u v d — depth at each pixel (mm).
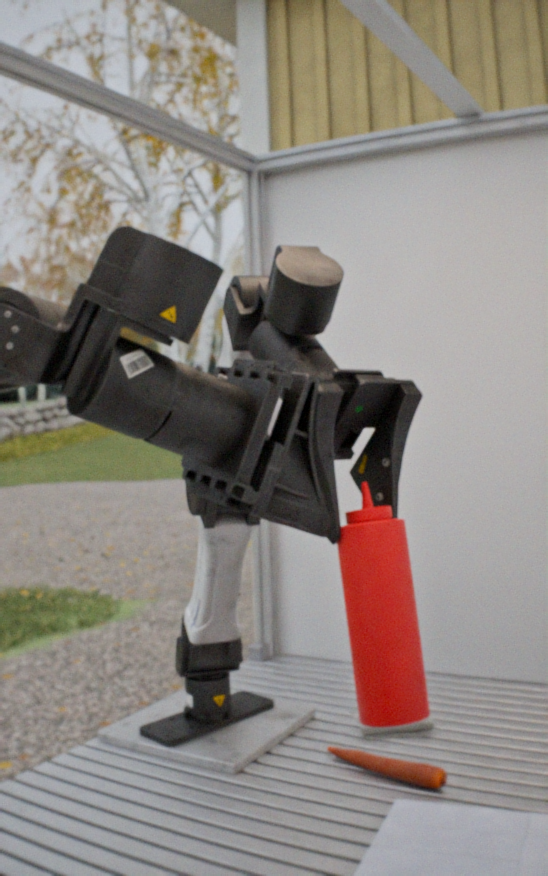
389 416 668
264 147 2964
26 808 859
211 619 1012
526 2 2455
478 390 1259
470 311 1260
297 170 1401
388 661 597
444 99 1145
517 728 1052
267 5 2957
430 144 1270
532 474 1220
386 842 774
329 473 626
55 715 3015
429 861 732
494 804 841
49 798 886
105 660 3733
